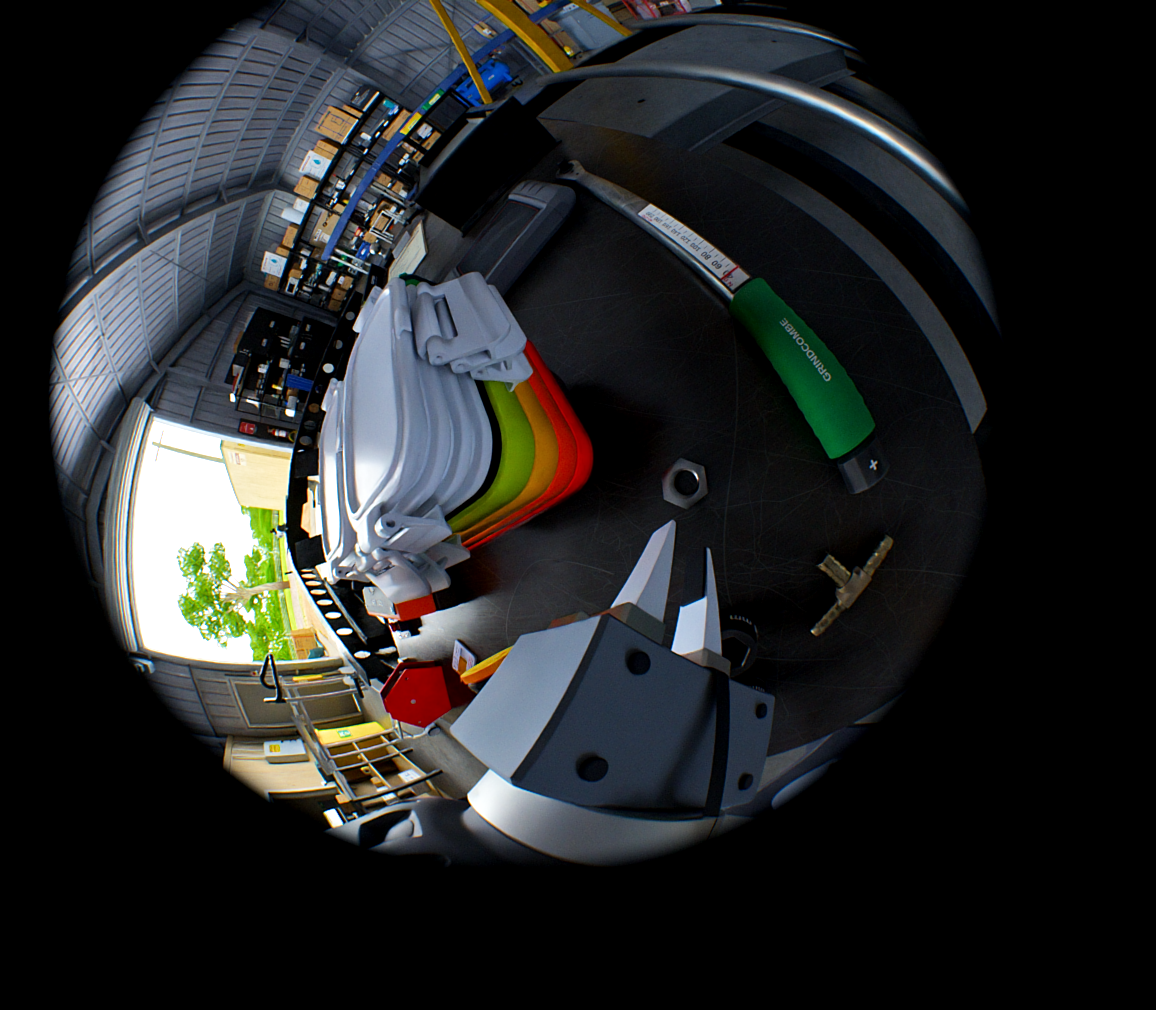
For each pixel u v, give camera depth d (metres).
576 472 0.136
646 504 0.182
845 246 0.098
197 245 1.892
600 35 1.470
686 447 0.173
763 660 0.086
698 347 0.180
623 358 0.221
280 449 3.777
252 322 3.852
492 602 0.250
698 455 0.166
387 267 0.905
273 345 4.374
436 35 1.798
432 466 0.080
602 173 0.281
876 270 0.303
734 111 0.245
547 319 0.287
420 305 0.104
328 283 5.005
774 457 0.131
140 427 1.277
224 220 2.281
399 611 0.223
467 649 0.253
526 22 0.512
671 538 0.104
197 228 1.666
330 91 2.000
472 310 0.104
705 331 0.178
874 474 0.064
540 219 0.286
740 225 0.163
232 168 1.604
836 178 0.156
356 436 0.117
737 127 0.264
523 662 0.056
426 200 0.424
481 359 0.099
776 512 0.121
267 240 3.862
